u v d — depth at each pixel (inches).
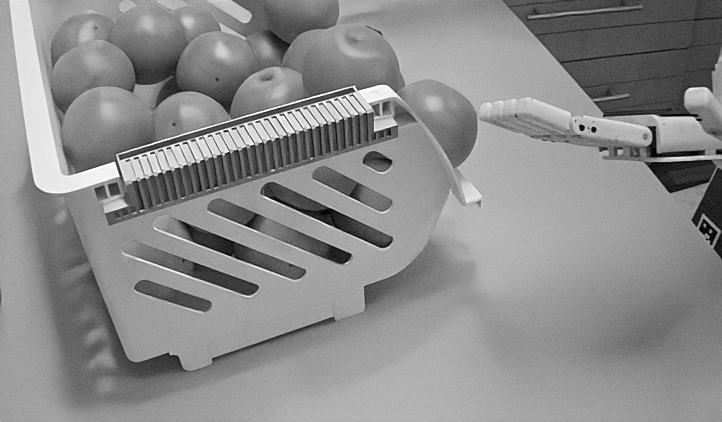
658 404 21.73
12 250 27.98
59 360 24.09
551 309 24.69
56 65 24.45
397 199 22.65
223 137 18.62
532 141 31.12
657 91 69.26
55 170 18.18
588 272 25.76
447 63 35.68
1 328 25.16
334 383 23.09
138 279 20.65
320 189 21.27
